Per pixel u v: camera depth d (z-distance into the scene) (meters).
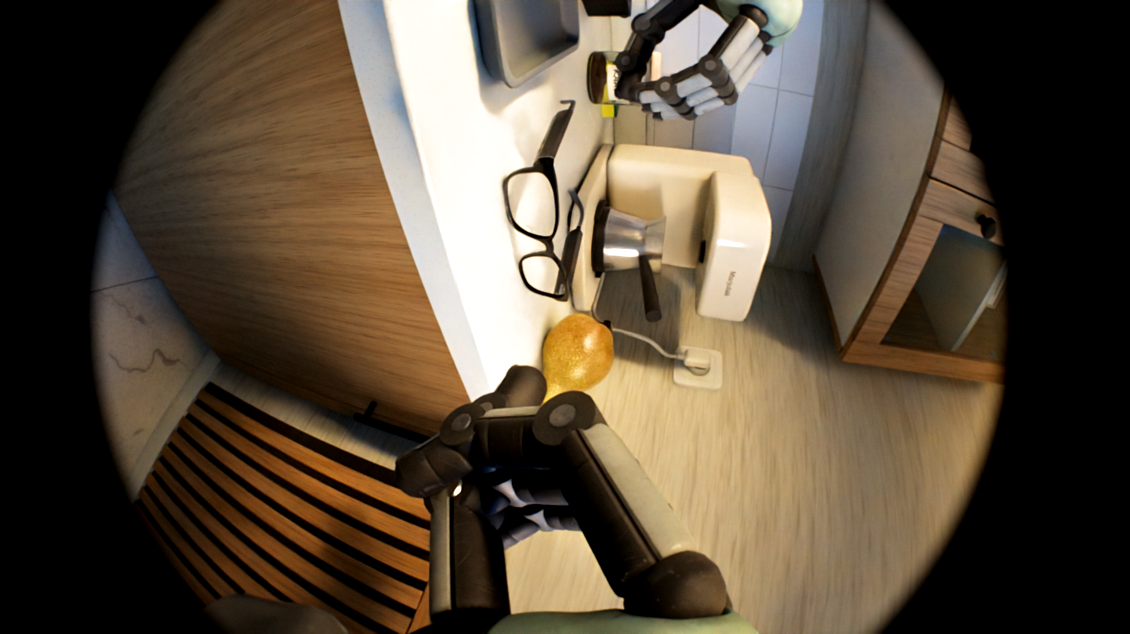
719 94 0.240
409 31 0.142
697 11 0.510
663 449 0.557
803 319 0.704
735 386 0.618
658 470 0.534
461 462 0.110
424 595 0.417
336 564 0.441
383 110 0.162
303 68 0.191
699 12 0.510
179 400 0.660
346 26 0.133
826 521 0.431
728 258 0.436
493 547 0.106
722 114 0.629
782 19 0.182
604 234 0.499
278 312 0.433
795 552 0.412
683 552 0.061
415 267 0.296
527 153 0.305
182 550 0.414
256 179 0.275
